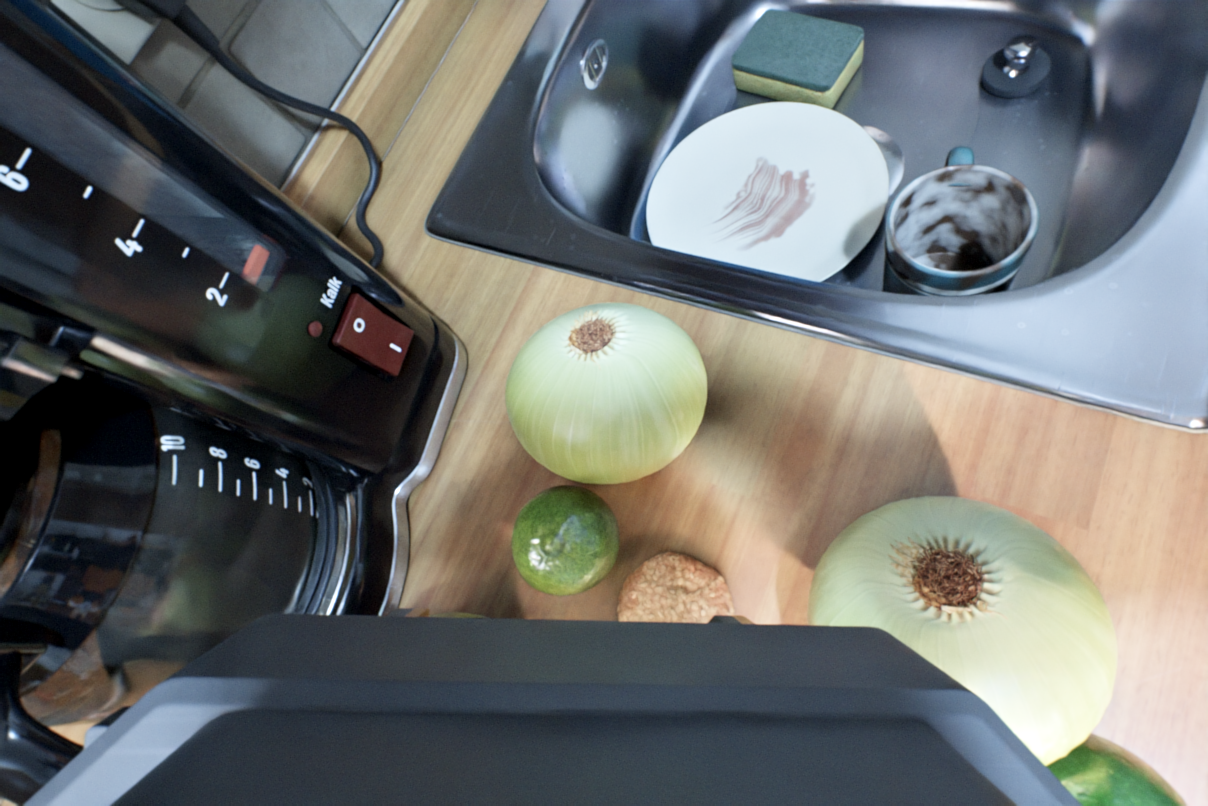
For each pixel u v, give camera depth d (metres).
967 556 0.205
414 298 0.417
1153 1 0.422
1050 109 0.486
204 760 0.058
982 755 0.071
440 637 0.084
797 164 0.534
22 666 0.204
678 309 0.353
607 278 0.373
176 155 0.211
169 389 0.224
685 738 0.065
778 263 0.504
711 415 0.325
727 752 0.062
